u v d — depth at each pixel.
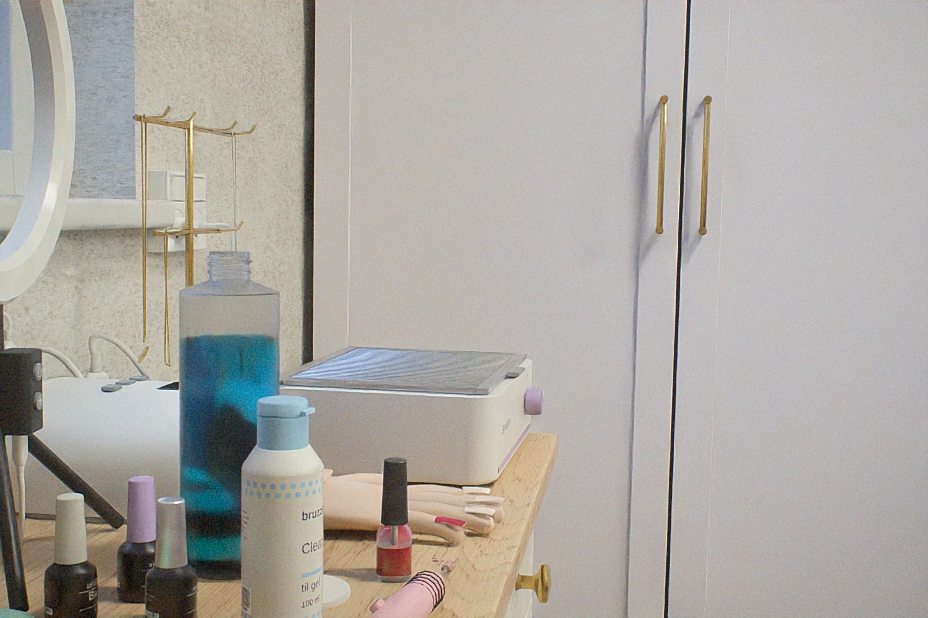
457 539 0.764
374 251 1.880
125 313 1.247
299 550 0.572
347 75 1.853
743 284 1.796
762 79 1.763
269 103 1.708
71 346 1.130
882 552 1.800
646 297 1.812
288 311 1.837
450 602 0.658
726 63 1.762
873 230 1.759
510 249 1.846
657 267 1.805
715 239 1.788
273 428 0.571
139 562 0.643
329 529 0.789
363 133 1.865
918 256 1.752
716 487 1.831
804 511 1.813
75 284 1.134
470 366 1.045
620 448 1.848
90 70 1.258
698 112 1.775
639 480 1.840
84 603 0.607
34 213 0.755
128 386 0.882
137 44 1.255
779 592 1.831
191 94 1.410
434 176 1.854
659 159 1.754
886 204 1.752
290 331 1.851
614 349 1.835
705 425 1.816
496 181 1.840
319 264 1.888
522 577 0.986
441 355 1.123
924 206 1.744
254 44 1.633
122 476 0.800
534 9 1.806
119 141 1.260
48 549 0.743
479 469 0.914
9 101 1.222
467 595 0.670
